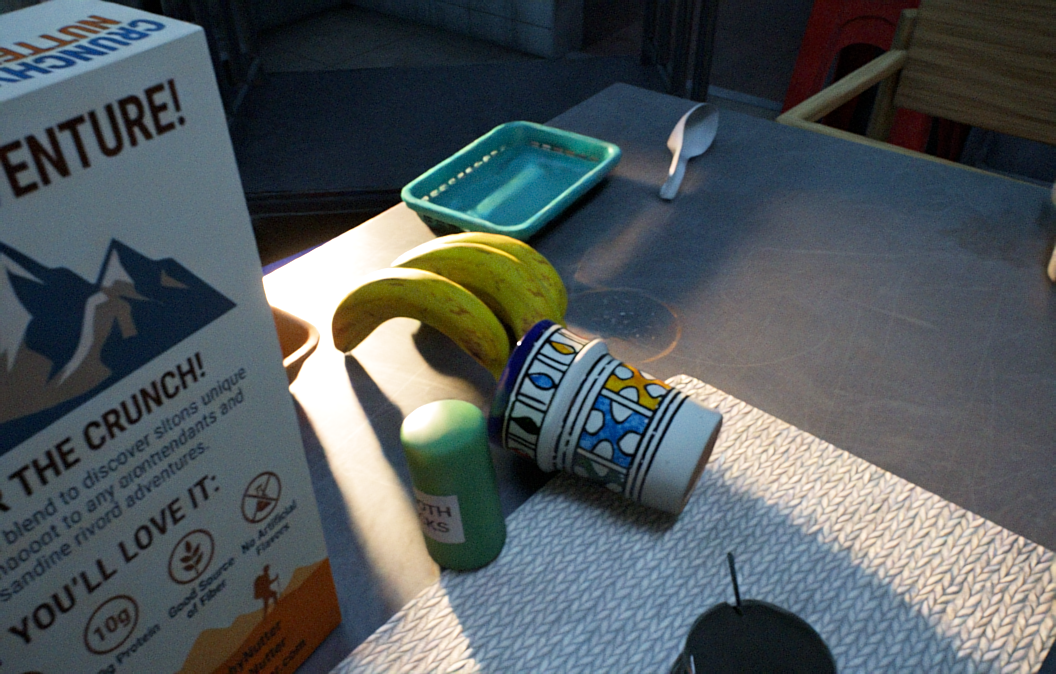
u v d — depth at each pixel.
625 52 3.106
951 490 0.525
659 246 0.748
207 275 0.312
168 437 0.322
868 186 0.814
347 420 0.589
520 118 1.999
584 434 0.485
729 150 0.882
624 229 0.772
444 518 0.461
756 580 0.474
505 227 0.720
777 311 0.669
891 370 0.611
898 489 0.521
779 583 0.472
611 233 0.767
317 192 1.760
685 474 0.471
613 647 0.445
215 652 0.386
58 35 0.273
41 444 0.280
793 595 0.466
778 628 0.405
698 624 0.408
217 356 0.329
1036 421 0.568
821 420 0.574
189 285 0.307
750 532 0.499
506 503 0.527
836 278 0.701
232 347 0.333
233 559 0.375
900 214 0.773
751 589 0.469
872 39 2.011
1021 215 0.763
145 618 0.344
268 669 0.424
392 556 0.499
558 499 0.522
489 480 0.464
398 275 0.580
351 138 1.946
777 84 2.834
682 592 0.469
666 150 0.887
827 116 2.451
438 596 0.471
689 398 0.493
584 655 0.442
